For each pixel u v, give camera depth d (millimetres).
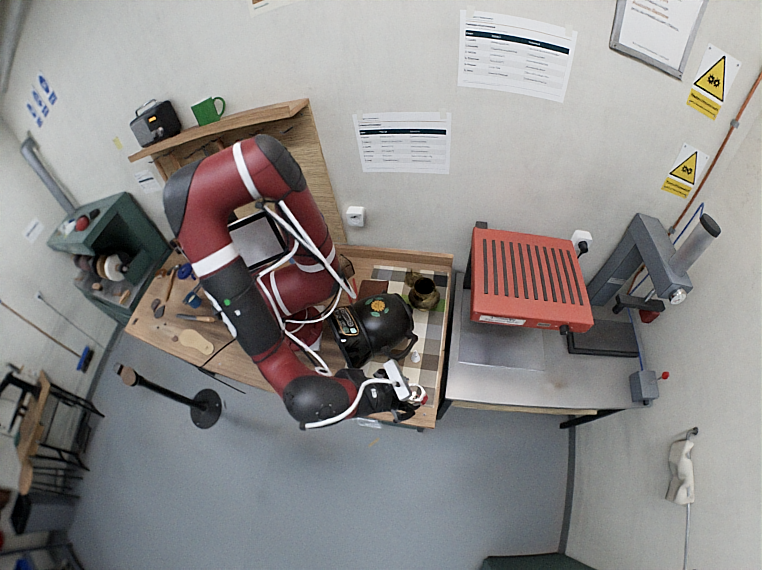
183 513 1183
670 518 401
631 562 444
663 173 552
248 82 622
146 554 879
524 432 1476
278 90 647
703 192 512
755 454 206
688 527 290
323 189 941
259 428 1612
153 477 1314
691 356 595
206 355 989
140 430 1541
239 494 1329
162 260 1442
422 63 543
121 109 644
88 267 1354
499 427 1519
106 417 1568
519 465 1359
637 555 440
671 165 516
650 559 371
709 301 534
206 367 956
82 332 1638
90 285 1404
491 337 1002
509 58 478
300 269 638
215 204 351
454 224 988
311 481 1404
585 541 799
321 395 422
